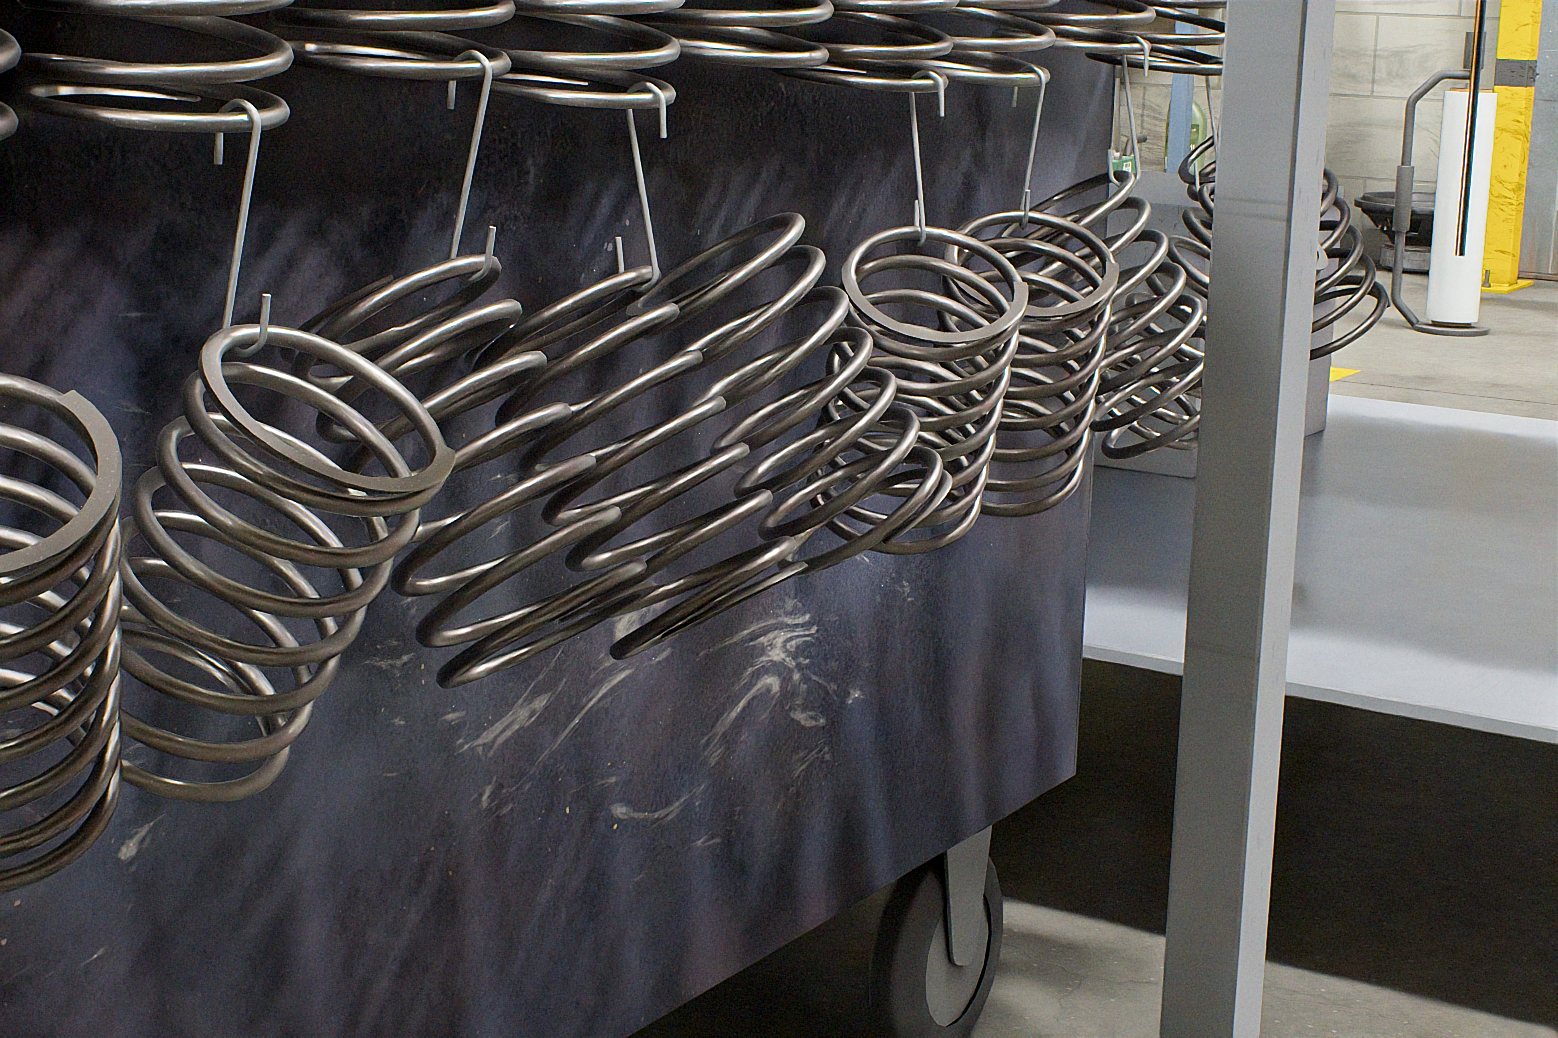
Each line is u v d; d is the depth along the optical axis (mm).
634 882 1275
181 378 960
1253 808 1016
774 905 1400
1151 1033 1765
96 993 965
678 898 1313
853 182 1368
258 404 997
